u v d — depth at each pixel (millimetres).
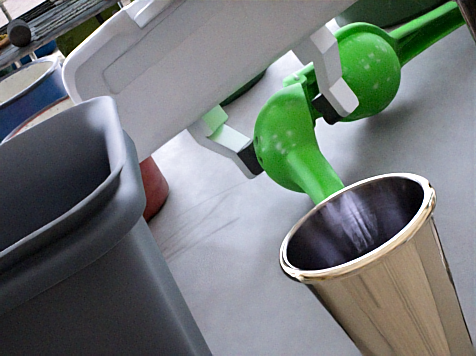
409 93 729
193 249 693
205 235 701
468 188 590
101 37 659
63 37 4449
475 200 577
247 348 565
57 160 521
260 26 624
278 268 619
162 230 740
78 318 436
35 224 525
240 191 731
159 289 452
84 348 442
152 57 667
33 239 406
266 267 627
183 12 644
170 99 671
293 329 559
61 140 522
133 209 427
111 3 2896
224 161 787
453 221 570
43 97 887
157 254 506
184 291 651
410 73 756
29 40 2930
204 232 705
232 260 655
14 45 2927
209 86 655
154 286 448
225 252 668
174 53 656
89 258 416
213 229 703
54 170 521
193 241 702
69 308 434
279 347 552
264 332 570
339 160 697
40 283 416
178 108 671
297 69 871
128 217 424
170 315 454
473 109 664
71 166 521
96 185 523
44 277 415
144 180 760
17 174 522
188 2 640
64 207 525
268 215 681
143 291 441
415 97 719
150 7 633
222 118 690
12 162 523
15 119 882
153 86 672
